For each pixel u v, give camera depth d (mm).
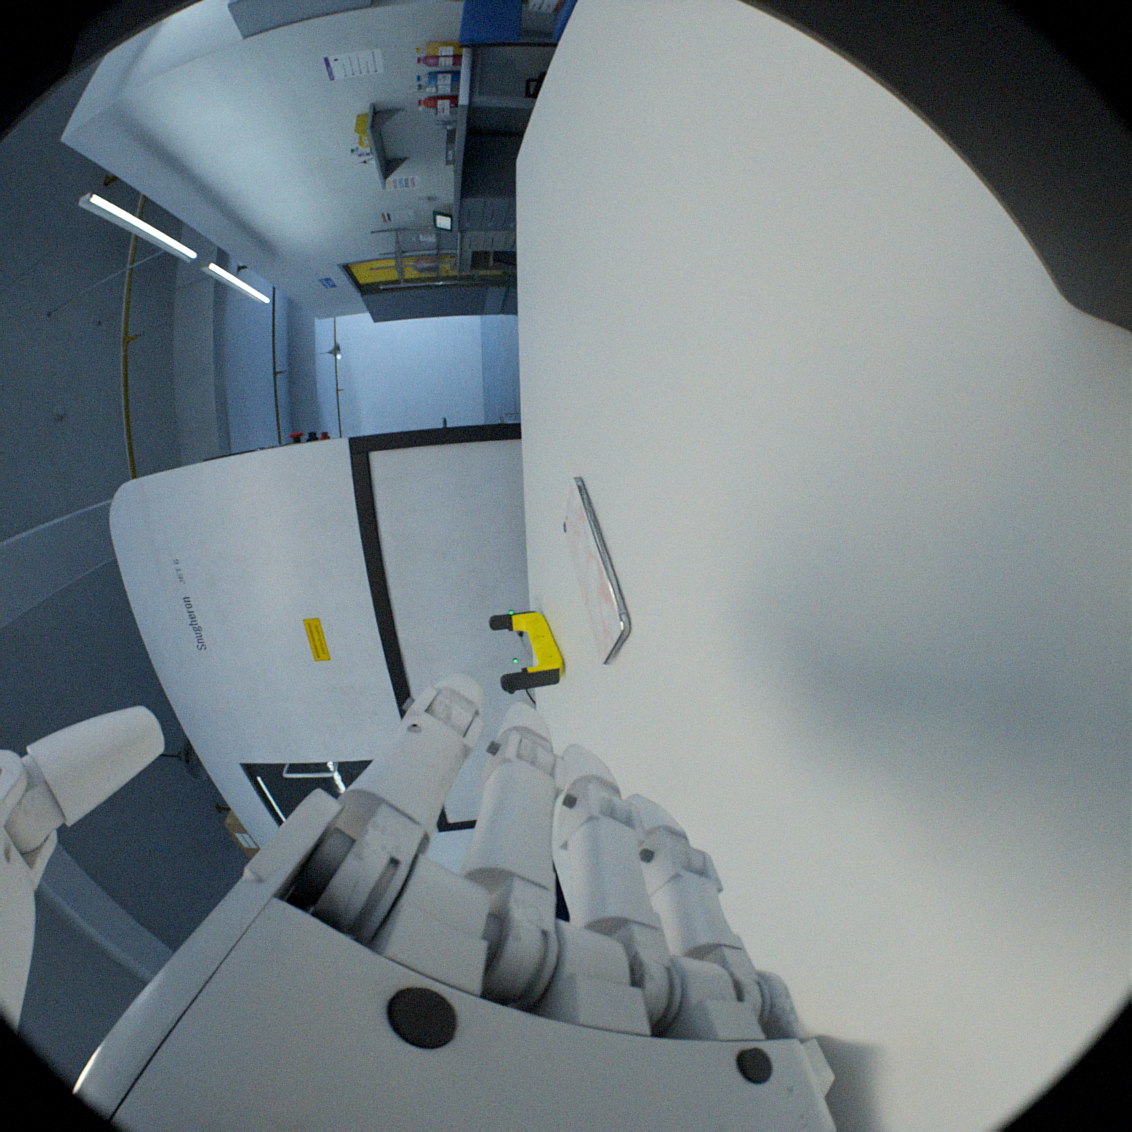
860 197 59
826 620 103
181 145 879
